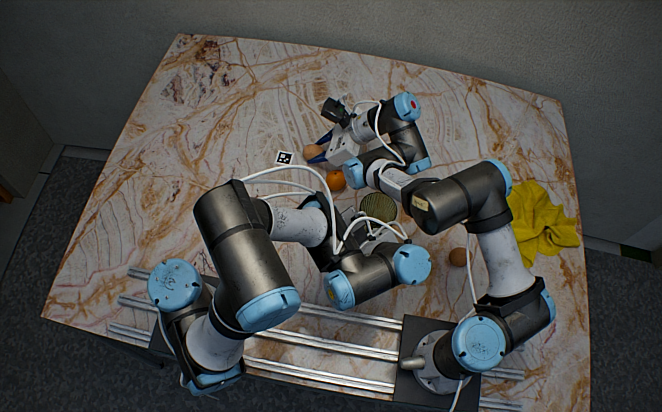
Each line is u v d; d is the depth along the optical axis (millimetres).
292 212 581
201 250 920
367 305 876
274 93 1120
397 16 1091
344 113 862
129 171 1006
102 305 860
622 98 1112
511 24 1015
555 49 1042
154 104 1102
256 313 428
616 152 1332
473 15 1025
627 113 1157
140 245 922
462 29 1077
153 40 1320
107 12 1216
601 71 1052
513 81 1197
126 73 1491
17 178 1809
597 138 1302
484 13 1009
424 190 615
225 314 477
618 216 1673
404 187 653
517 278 642
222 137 1052
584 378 809
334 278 609
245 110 1092
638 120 1165
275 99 1111
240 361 649
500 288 655
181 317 630
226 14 1186
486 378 813
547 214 931
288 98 1113
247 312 433
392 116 793
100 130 1879
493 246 644
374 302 879
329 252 636
